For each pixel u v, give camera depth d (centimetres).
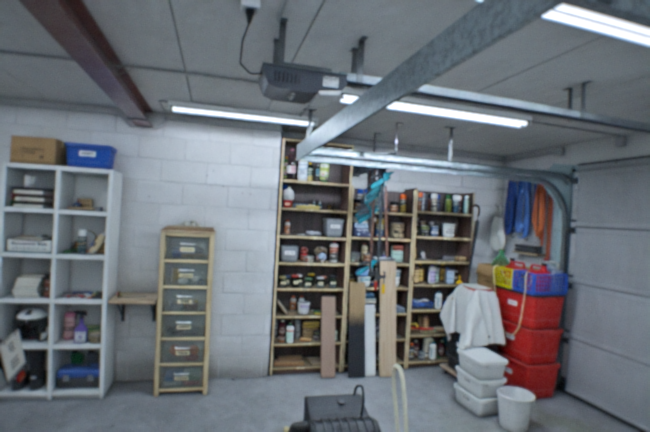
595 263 366.8
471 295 394.3
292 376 401.9
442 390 386.3
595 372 358.9
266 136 396.0
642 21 80.4
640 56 191.3
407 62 138.5
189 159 377.6
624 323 335.7
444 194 479.9
